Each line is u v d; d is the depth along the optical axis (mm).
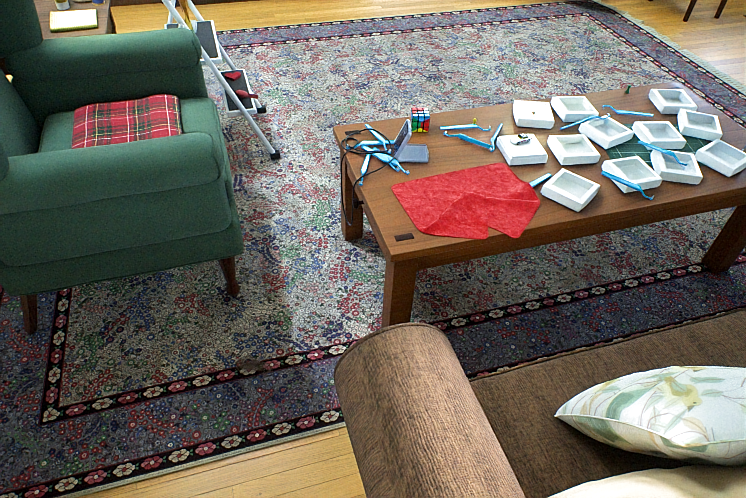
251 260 1959
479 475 761
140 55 1764
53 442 1455
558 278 1947
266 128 2579
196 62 1851
